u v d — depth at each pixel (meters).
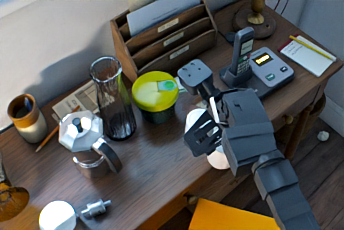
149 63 0.848
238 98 0.495
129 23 0.793
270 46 1.067
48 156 0.712
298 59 1.049
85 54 0.830
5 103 0.694
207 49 1.006
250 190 1.468
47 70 0.753
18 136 0.717
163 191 0.737
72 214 0.585
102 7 0.781
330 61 1.073
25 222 0.612
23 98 0.678
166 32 0.890
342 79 1.743
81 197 0.681
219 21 1.089
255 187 1.481
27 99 0.630
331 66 1.071
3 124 0.721
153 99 0.761
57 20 0.693
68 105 0.800
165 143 0.806
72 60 0.805
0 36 0.591
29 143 0.715
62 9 0.687
